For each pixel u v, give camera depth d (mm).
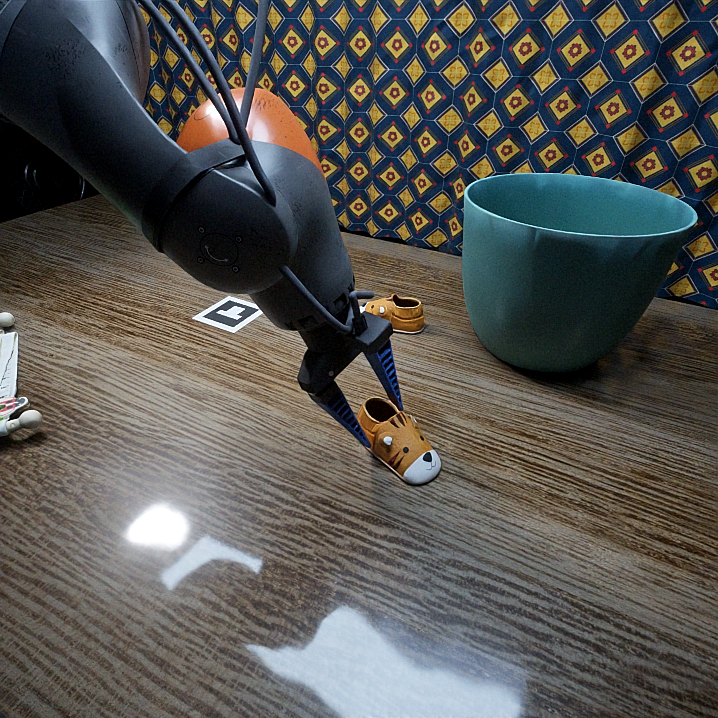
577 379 712
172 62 1221
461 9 871
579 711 365
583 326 618
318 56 1022
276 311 437
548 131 893
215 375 710
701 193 820
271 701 369
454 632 412
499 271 625
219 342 784
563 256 562
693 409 658
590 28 793
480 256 647
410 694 374
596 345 648
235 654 396
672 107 799
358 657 395
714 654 400
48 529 491
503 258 611
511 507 520
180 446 590
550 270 579
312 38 1025
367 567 461
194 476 551
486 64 882
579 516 512
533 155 930
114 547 475
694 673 388
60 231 1192
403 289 949
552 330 630
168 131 1364
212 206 331
